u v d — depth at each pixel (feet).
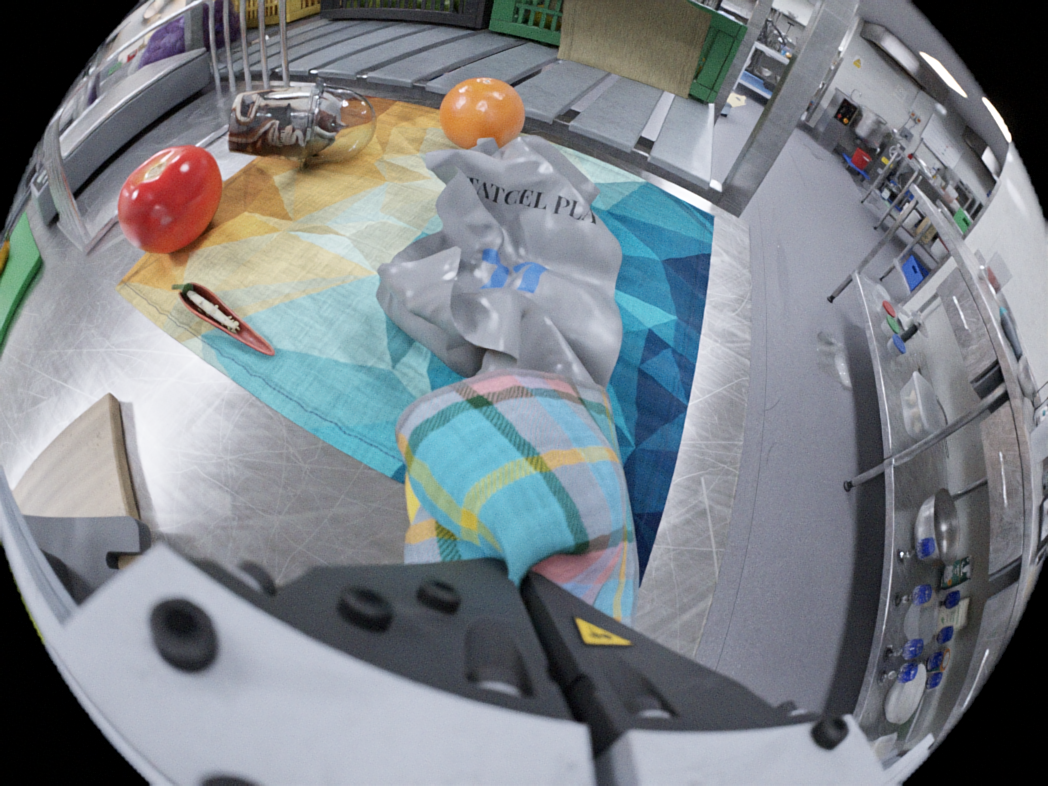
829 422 4.714
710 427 0.686
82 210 0.651
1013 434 1.576
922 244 8.661
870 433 4.817
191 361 0.561
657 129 8.206
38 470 0.326
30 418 0.381
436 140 0.984
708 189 1.198
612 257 0.765
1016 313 2.519
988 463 1.877
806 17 13.067
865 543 3.881
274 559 0.456
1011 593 0.841
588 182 0.835
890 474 3.432
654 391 0.696
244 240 0.705
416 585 0.178
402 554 0.501
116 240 0.650
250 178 0.809
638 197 1.000
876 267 7.849
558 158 0.794
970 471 3.212
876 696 2.064
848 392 5.113
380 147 0.933
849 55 9.671
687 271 0.880
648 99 1.511
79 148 0.585
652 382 0.705
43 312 0.495
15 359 0.400
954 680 1.548
